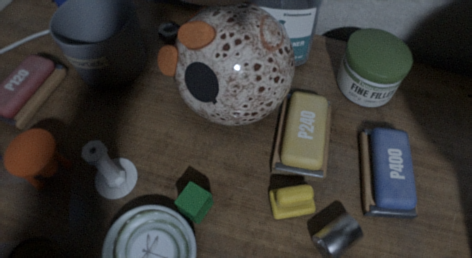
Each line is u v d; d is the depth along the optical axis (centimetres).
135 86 43.5
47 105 41.4
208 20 30.9
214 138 40.1
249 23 30.6
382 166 35.5
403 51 39.7
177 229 33.2
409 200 33.6
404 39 48.9
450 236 35.1
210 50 30.0
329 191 37.4
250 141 40.1
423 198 37.4
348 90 42.6
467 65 49.1
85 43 44.4
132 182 36.6
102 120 40.6
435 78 47.0
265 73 31.2
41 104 40.9
